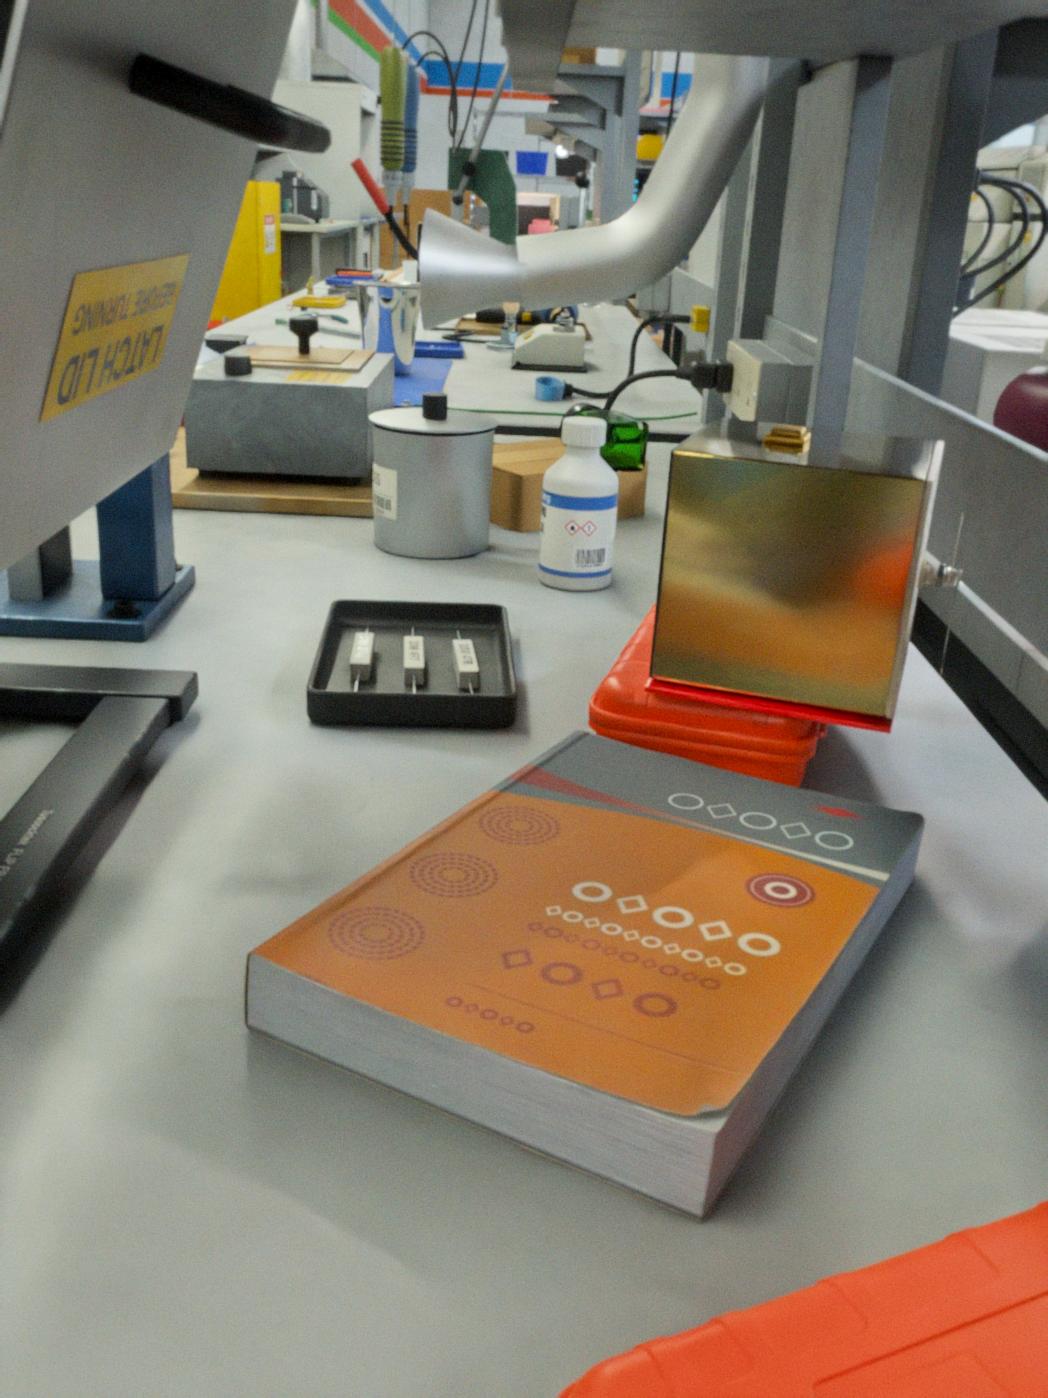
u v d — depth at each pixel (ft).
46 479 1.215
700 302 5.671
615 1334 0.972
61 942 1.428
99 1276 0.999
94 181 1.055
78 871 1.574
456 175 9.551
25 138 0.884
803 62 5.188
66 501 1.311
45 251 0.999
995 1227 0.888
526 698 2.182
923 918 1.565
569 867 1.458
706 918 1.368
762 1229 1.078
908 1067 1.291
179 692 1.974
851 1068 1.286
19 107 0.856
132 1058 1.247
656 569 2.980
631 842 1.521
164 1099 1.194
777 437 1.767
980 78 3.157
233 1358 0.936
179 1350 0.940
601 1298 1.003
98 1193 1.080
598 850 1.499
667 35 2.272
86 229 1.077
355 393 3.495
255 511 3.296
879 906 1.465
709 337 4.851
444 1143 1.157
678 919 1.363
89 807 1.612
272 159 29.025
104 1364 0.926
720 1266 1.038
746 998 1.230
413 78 6.755
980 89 3.165
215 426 3.527
